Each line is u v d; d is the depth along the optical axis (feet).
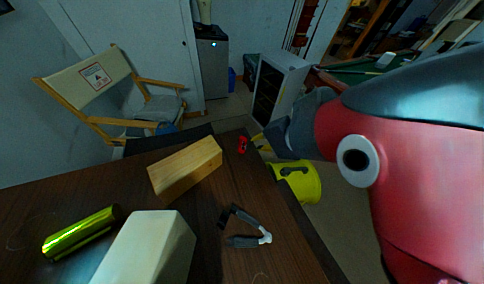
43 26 3.107
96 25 3.599
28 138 2.325
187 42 4.524
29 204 1.225
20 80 2.435
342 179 5.298
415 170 0.345
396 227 0.379
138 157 1.566
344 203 4.694
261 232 1.259
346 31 23.983
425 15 14.505
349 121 0.458
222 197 1.395
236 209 1.281
